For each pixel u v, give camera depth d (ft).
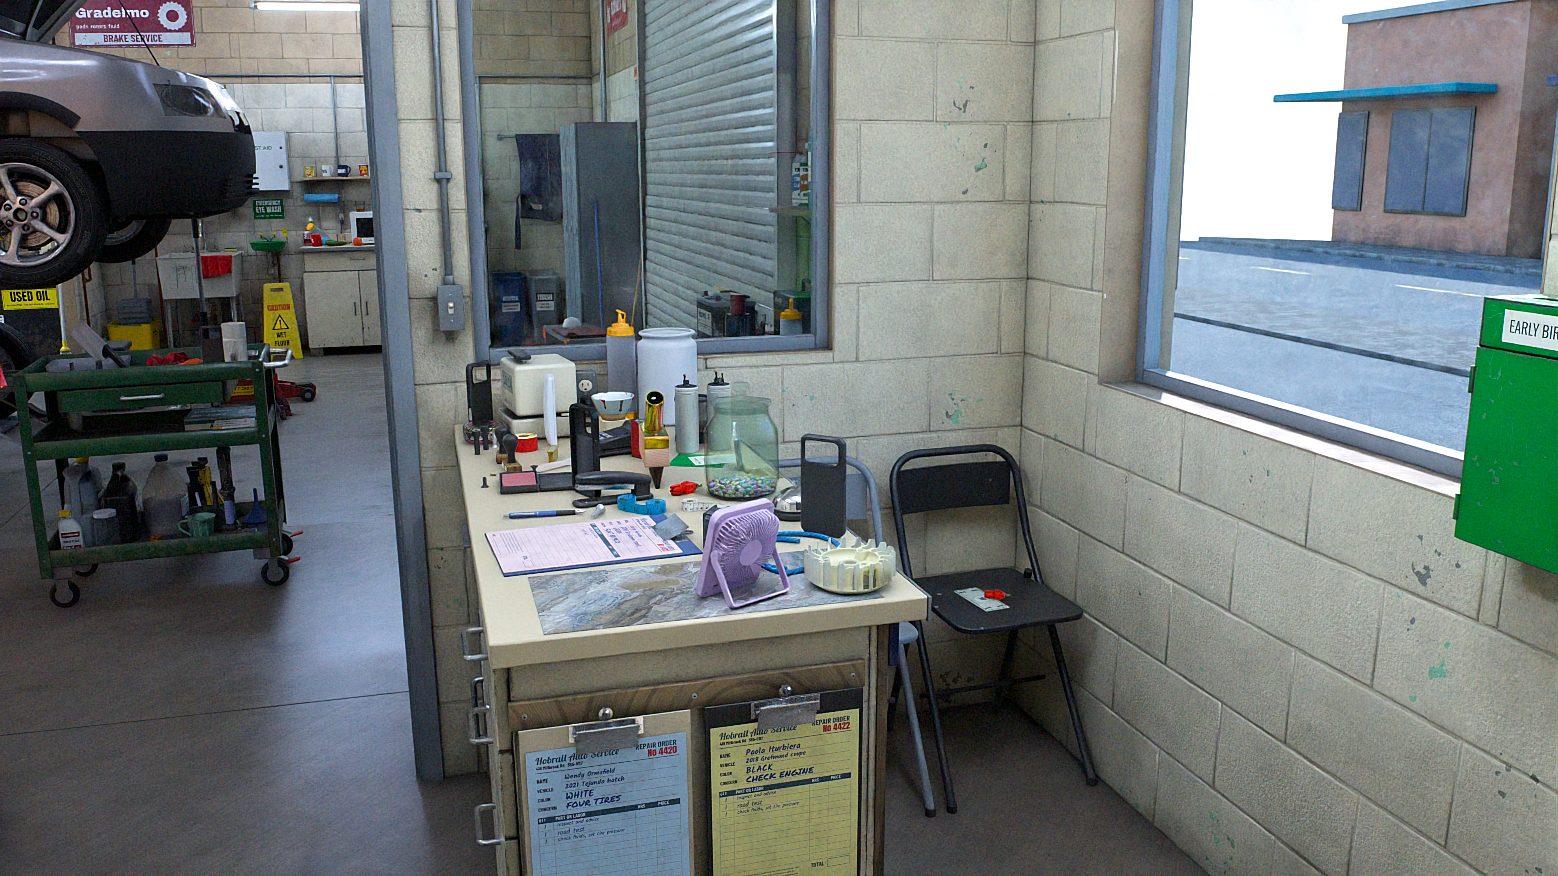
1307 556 7.364
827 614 5.480
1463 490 5.673
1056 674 10.547
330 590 14.475
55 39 30.640
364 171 33.111
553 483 7.592
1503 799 6.027
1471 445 5.610
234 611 13.775
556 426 8.854
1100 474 9.637
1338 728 7.182
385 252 8.982
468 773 10.070
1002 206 10.374
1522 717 5.893
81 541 13.886
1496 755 6.059
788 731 5.506
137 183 16.819
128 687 11.715
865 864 5.902
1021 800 9.619
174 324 32.921
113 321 31.713
